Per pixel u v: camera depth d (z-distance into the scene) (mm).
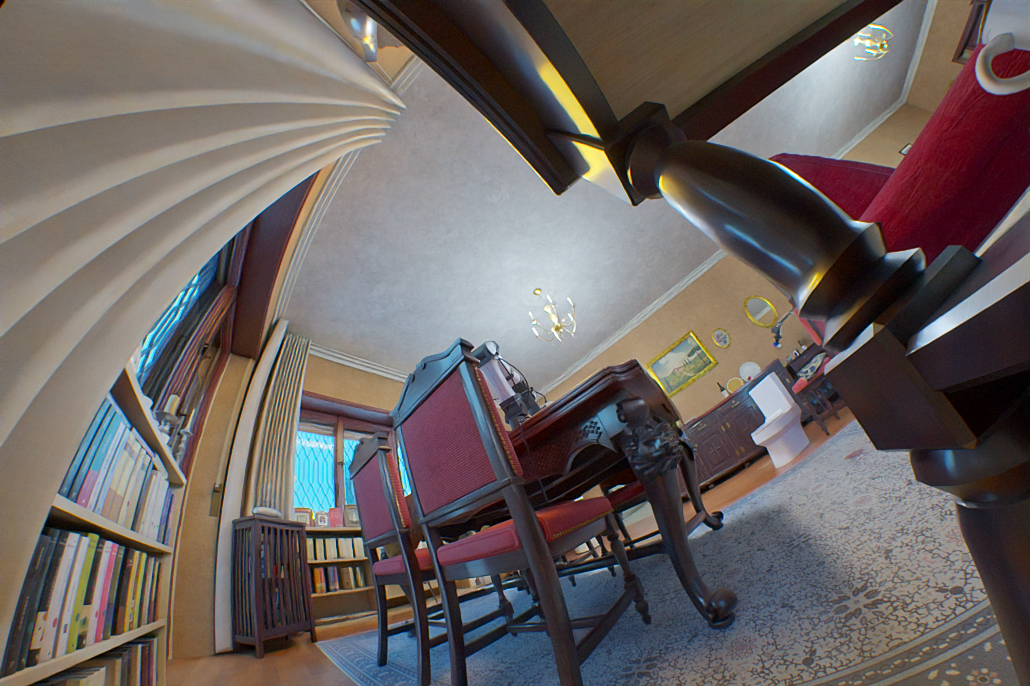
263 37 104
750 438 2478
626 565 684
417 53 107
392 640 971
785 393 1664
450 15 81
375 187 1703
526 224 2472
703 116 110
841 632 154
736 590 482
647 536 1384
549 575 463
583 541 621
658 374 3936
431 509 724
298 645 831
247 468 1489
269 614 779
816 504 592
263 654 605
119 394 237
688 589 489
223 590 736
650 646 443
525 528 522
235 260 1035
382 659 664
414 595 704
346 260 2096
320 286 2169
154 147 65
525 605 1284
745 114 1699
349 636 1050
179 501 530
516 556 524
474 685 479
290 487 1641
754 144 2025
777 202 61
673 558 548
